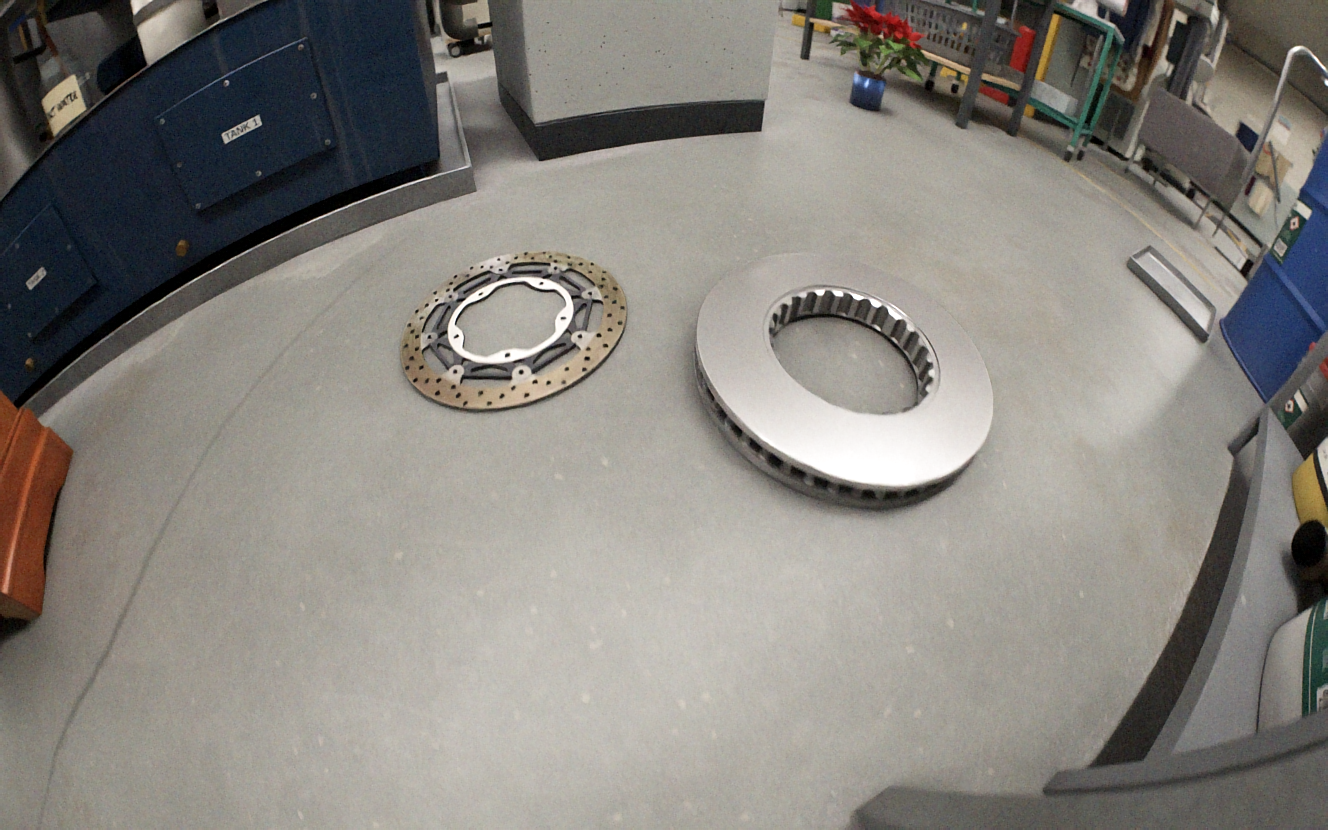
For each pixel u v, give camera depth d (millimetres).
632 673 338
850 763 286
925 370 516
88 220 387
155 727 213
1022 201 1001
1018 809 128
